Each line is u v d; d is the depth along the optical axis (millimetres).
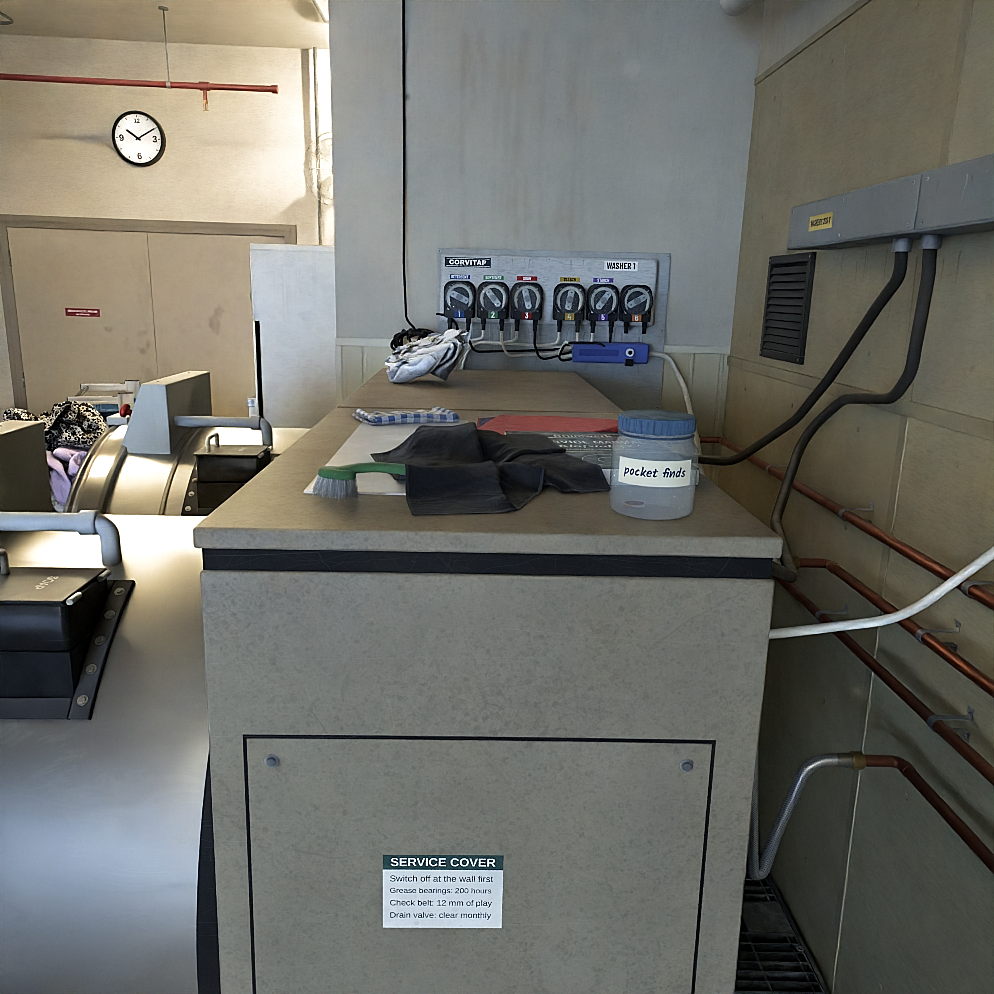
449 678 875
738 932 953
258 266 2873
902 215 1555
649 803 912
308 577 847
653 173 2774
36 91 5620
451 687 878
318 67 5611
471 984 961
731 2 2330
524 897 936
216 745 888
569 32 2673
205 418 2014
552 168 2765
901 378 1654
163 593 1118
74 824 974
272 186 5776
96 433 4200
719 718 891
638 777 904
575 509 935
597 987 965
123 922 969
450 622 861
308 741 887
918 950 1660
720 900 943
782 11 2505
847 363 1997
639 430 882
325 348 2940
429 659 870
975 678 1371
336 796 903
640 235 2818
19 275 5877
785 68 2451
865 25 1959
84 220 5796
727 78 2713
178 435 2044
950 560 1561
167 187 5767
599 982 963
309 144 5719
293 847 916
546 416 1572
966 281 1531
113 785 984
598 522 884
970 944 1495
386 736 889
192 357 6025
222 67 5602
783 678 2360
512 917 942
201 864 965
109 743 999
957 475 1544
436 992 962
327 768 895
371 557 847
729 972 965
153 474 1940
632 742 895
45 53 5569
